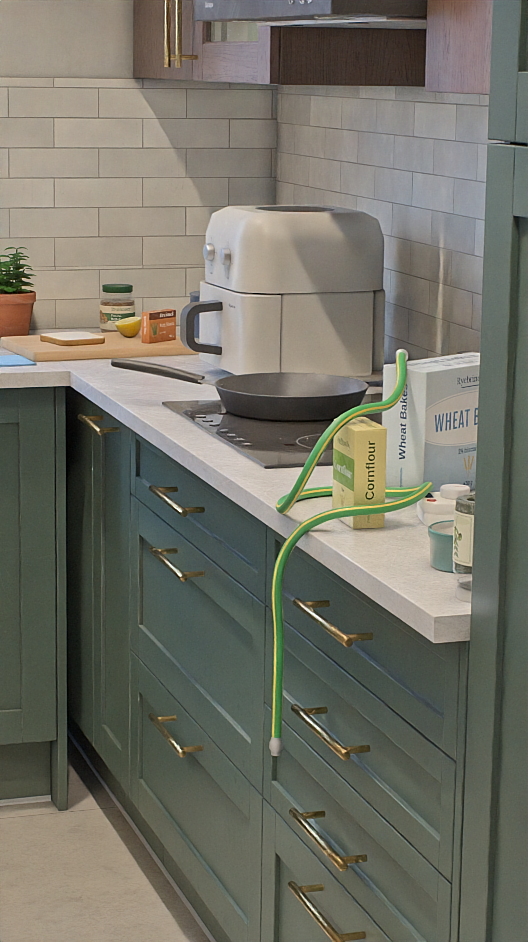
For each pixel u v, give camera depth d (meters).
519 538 2.120
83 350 4.081
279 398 3.350
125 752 3.820
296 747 2.838
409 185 3.871
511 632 2.150
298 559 2.815
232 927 3.186
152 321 4.178
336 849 2.703
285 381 3.598
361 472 2.620
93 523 3.987
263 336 3.698
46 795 4.207
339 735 2.687
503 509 2.142
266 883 3.002
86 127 4.480
